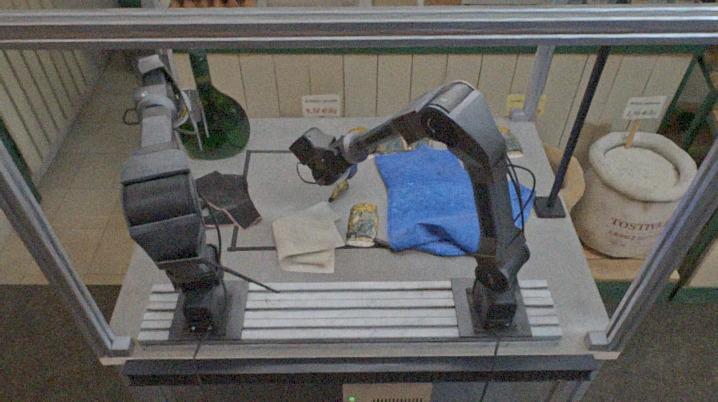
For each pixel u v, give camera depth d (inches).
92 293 87.23
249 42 22.16
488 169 31.57
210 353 39.82
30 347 80.72
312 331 39.22
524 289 41.97
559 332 39.09
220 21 21.56
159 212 25.48
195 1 74.12
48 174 106.27
